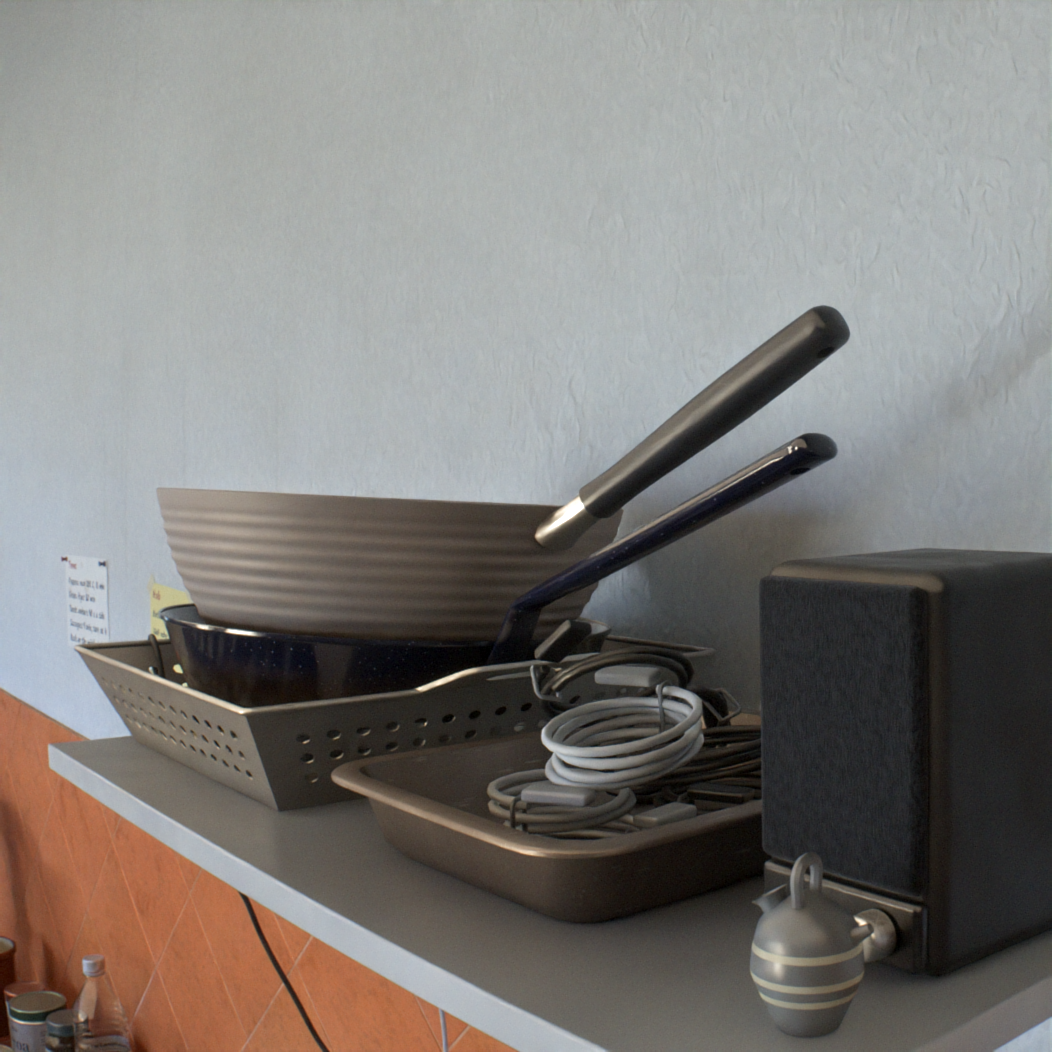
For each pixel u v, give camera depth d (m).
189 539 0.743
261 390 1.467
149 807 0.660
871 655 0.451
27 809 2.145
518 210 1.120
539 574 0.761
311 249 1.392
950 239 0.800
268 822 0.642
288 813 0.662
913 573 0.451
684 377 0.963
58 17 2.184
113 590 1.819
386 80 1.295
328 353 1.353
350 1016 1.277
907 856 0.434
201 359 1.599
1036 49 0.760
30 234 2.214
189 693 0.674
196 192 1.639
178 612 0.834
